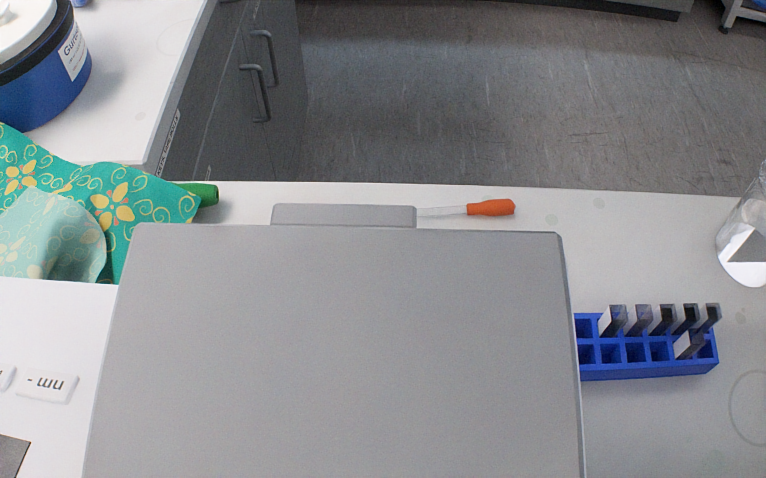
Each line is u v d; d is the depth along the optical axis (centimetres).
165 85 56.6
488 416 21.0
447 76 184.4
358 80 183.8
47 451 22.1
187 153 70.8
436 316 23.3
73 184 46.7
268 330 23.0
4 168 50.2
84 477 19.5
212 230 25.6
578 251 45.5
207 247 25.1
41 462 21.6
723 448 36.1
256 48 102.6
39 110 52.7
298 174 163.9
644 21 203.8
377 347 22.6
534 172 163.3
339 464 20.1
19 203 48.0
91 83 57.5
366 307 23.5
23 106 51.1
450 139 170.0
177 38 60.7
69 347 27.7
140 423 20.8
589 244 45.8
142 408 21.2
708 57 193.8
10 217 46.8
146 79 57.3
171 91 56.7
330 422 21.0
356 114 175.7
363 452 20.4
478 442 20.5
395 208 26.5
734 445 36.1
